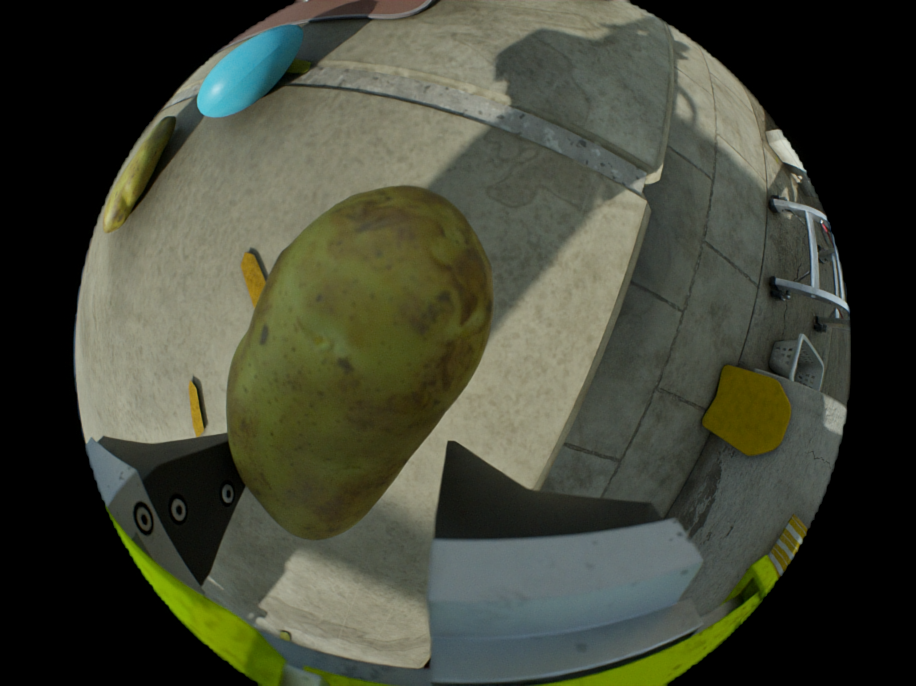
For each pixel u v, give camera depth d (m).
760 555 0.620
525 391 0.186
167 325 0.173
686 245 1.057
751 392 0.955
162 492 0.051
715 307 1.097
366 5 0.133
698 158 0.999
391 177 0.166
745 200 1.027
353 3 0.131
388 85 0.158
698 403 1.156
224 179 0.160
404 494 0.194
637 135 0.163
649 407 1.147
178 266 0.167
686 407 1.155
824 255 0.922
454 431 0.189
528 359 0.184
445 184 0.168
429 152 0.164
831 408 0.528
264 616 0.216
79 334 0.164
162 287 0.168
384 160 0.164
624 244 0.175
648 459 1.183
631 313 1.090
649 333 1.104
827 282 1.097
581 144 0.168
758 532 0.699
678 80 0.928
